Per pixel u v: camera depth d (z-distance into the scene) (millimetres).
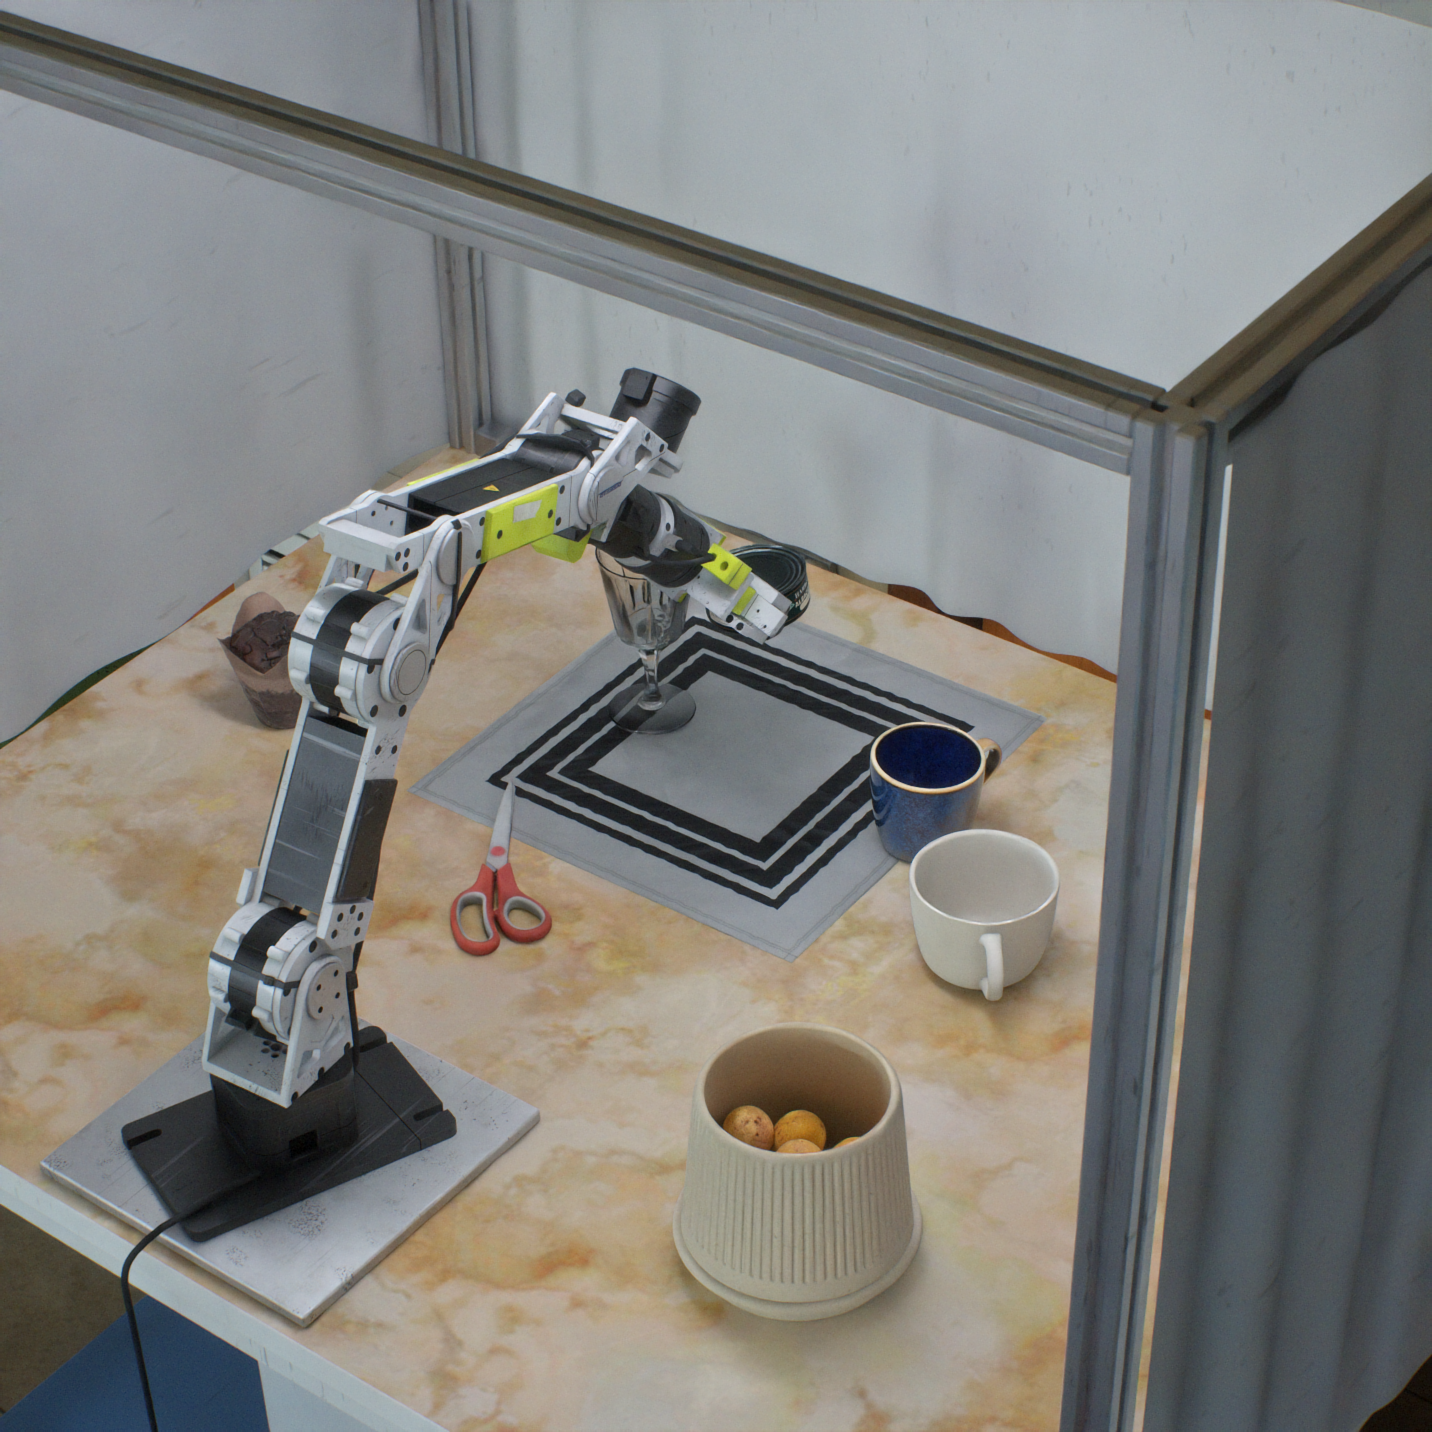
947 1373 2124
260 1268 2195
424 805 2628
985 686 2747
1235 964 1543
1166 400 1336
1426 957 1806
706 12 2661
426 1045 2394
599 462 2314
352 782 2185
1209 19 2364
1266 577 1378
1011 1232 2228
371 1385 2122
